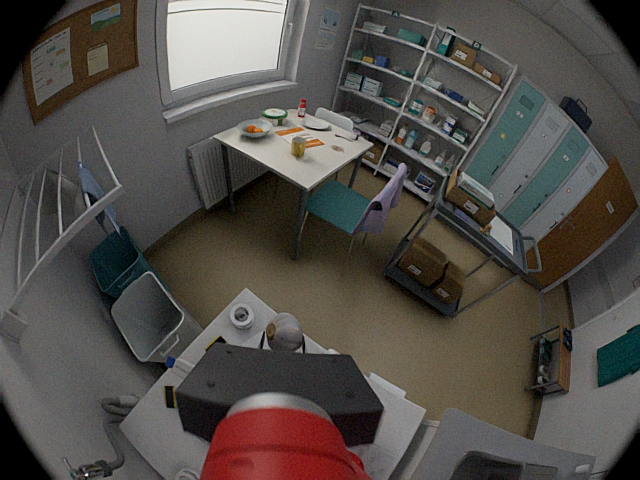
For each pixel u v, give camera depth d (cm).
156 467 19.4
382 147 234.8
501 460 26.1
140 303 80.8
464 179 100.3
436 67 152.6
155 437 24.5
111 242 84.4
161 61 62.4
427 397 115.0
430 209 236.0
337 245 174.9
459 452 29.9
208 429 9.0
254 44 103.5
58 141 32.5
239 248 154.0
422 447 35.4
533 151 116.2
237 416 7.6
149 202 108.0
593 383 54.1
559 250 152.3
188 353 39.4
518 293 191.7
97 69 30.3
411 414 40.8
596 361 64.0
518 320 168.2
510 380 126.4
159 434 25.4
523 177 136.3
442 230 218.4
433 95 176.9
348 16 125.8
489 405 112.1
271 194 193.9
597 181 77.7
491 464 32.2
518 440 29.6
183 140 105.8
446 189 114.6
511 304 179.1
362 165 257.7
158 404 29.8
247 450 5.3
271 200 189.3
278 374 14.2
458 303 150.1
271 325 25.6
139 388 50.3
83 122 41.2
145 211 108.4
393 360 128.4
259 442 5.8
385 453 33.1
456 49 108.9
